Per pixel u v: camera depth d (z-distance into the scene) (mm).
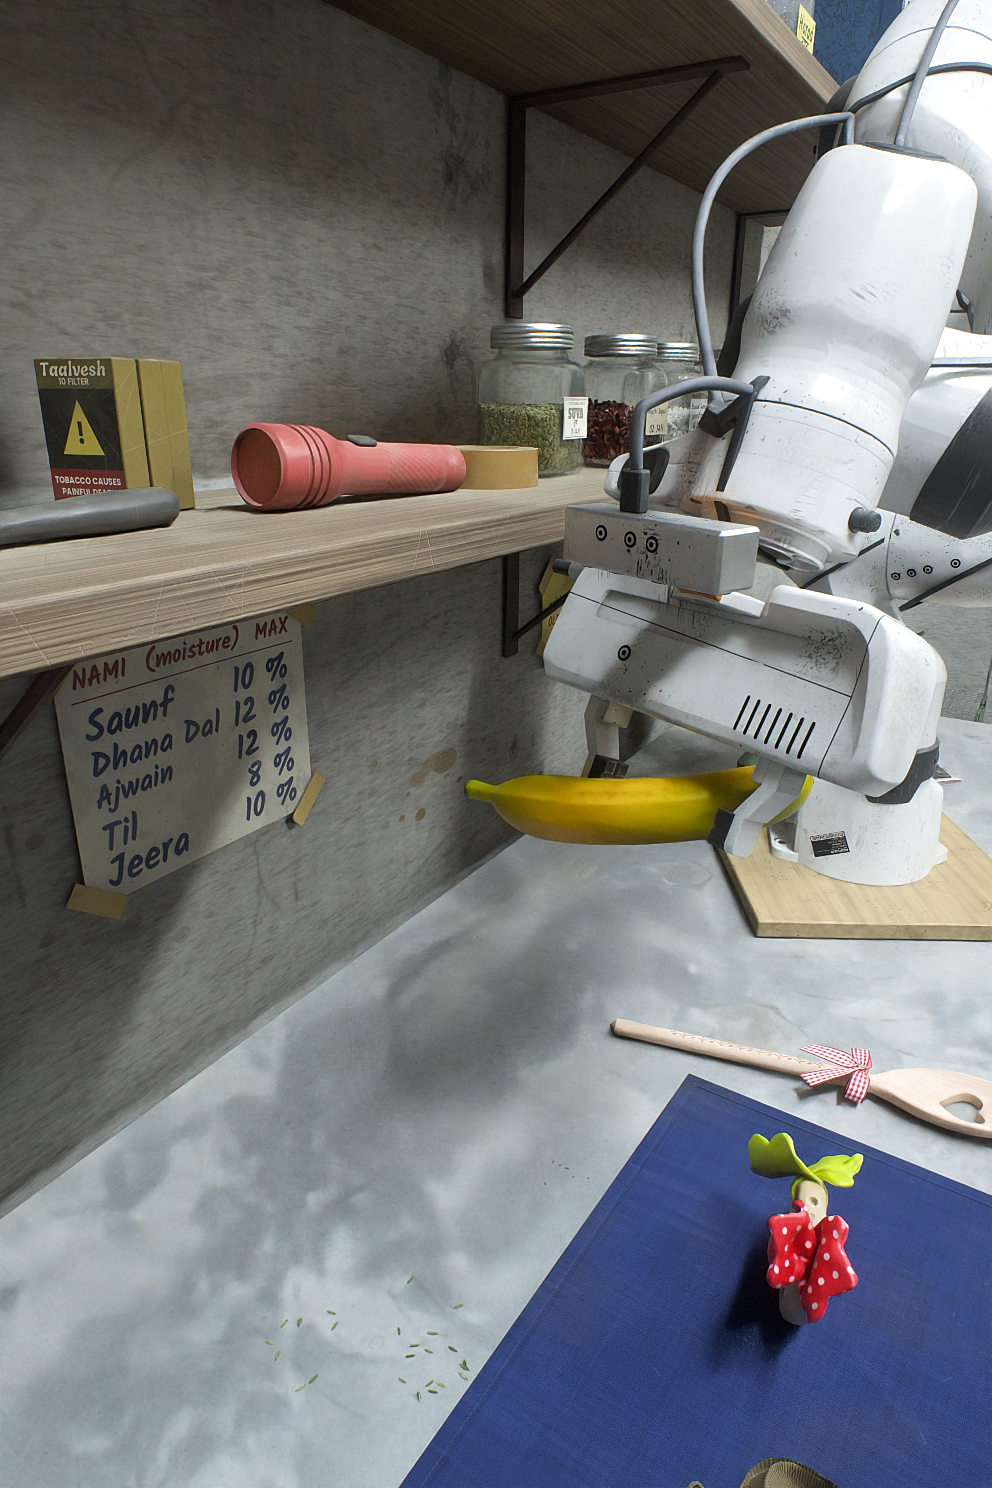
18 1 467
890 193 393
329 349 695
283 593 373
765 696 412
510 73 759
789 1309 486
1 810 541
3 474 505
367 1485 437
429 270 776
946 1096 672
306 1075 701
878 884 941
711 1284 533
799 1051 731
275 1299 527
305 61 626
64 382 447
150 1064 677
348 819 822
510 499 571
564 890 969
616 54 716
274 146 618
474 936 885
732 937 886
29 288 499
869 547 862
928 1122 660
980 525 490
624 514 399
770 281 420
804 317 404
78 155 508
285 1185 603
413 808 906
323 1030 752
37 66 481
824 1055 698
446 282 798
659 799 445
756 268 1431
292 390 672
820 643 401
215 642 650
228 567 346
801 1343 500
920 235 394
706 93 745
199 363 600
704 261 1256
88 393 444
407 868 917
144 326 561
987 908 902
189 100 558
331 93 651
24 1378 484
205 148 574
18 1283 535
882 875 940
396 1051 728
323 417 703
